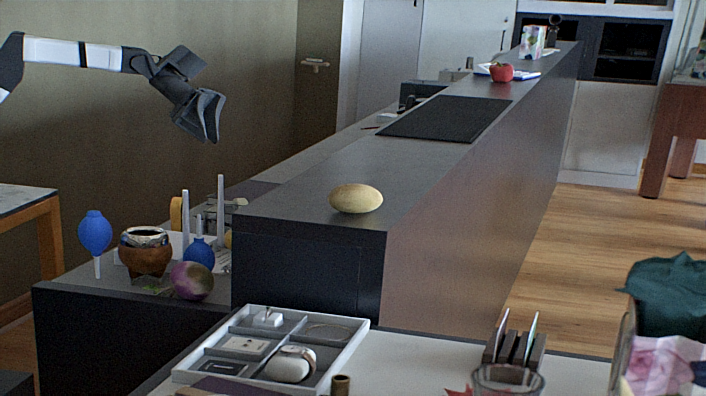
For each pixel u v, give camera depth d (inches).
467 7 224.83
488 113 99.41
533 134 138.50
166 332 63.05
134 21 149.63
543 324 143.48
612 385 41.62
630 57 221.92
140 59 78.02
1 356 122.82
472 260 98.85
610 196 225.24
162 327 62.96
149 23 154.21
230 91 190.11
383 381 50.41
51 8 128.63
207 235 74.57
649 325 41.64
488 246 111.00
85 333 64.70
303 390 47.33
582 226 198.34
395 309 63.30
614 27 230.45
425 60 232.44
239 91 194.49
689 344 38.05
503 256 132.19
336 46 219.08
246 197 88.11
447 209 76.12
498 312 142.70
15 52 75.34
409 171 71.84
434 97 108.41
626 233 194.83
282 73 216.40
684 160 244.16
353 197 58.19
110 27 143.30
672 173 246.73
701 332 44.17
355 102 240.46
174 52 79.22
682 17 237.33
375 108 240.65
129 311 63.03
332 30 217.73
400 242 60.43
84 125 141.27
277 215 58.03
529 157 140.06
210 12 174.85
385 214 59.60
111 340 64.44
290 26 215.66
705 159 250.45
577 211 210.14
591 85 225.66
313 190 64.57
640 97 224.23
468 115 97.89
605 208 213.94
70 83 135.86
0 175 124.54
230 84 189.46
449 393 43.66
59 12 130.48
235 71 190.64
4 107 122.79
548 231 193.35
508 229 131.23
